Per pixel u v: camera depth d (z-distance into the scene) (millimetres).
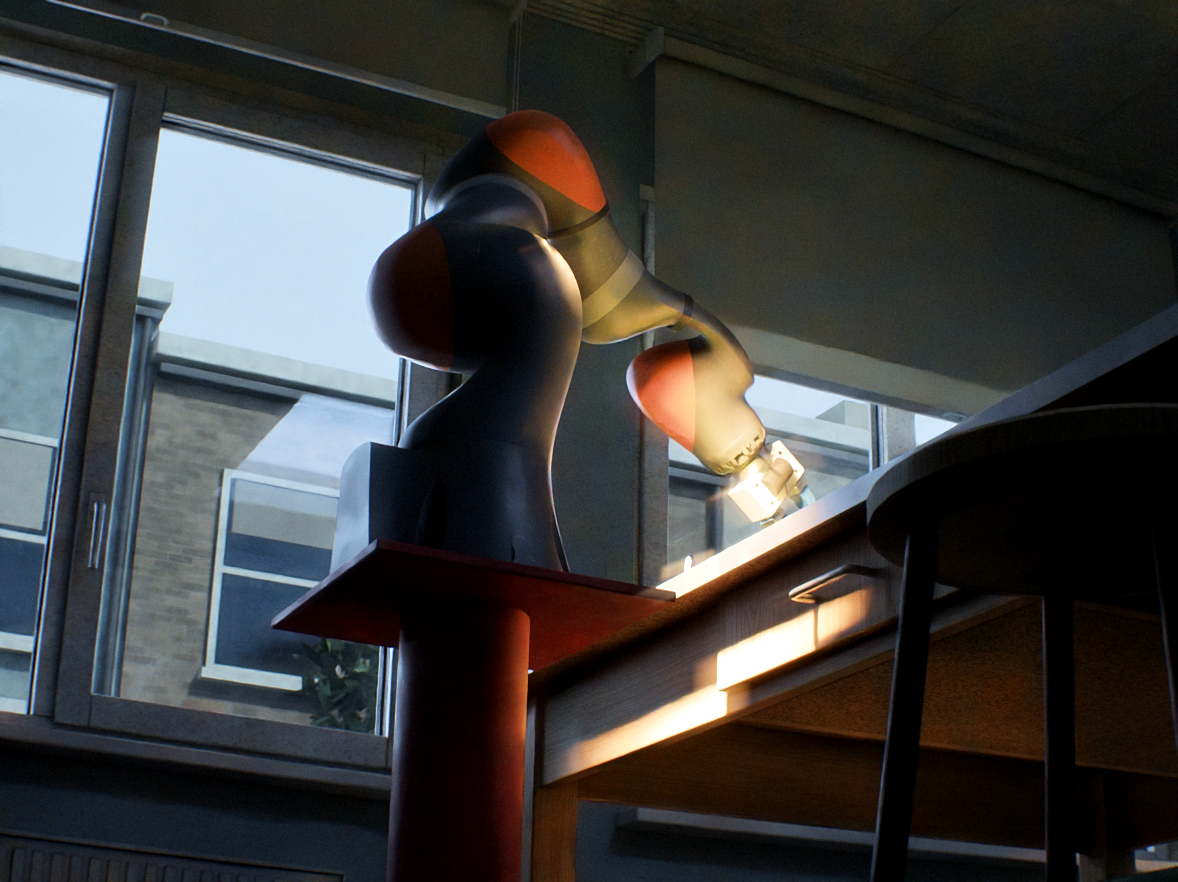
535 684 2653
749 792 2823
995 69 4515
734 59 4248
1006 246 4513
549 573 1879
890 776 1166
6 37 3670
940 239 4417
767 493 2639
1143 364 1582
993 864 4027
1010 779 3053
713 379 2574
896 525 1232
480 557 1849
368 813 3449
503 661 1935
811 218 4253
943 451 1154
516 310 2056
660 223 4051
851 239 4288
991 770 3041
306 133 3890
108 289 3581
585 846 3625
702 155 4169
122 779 3261
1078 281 4588
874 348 4211
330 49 3812
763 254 4152
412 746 1902
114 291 3584
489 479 1969
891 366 4217
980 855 3930
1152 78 4519
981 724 2221
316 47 3798
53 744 3138
